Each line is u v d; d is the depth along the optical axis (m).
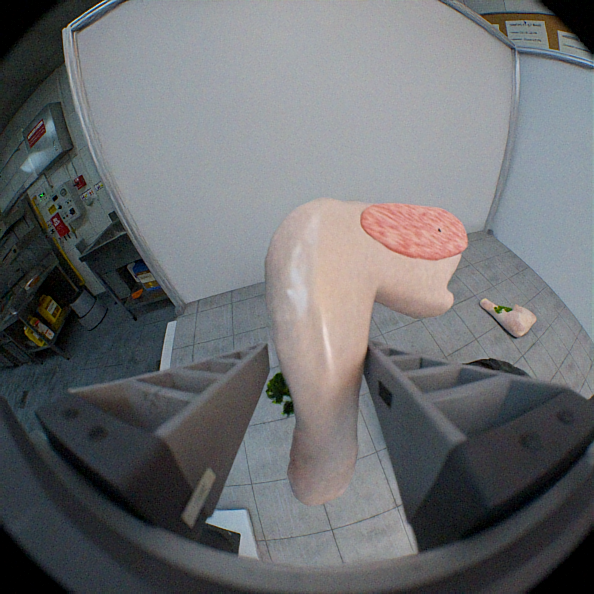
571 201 0.210
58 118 0.576
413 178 0.412
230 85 0.221
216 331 0.434
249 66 0.204
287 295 0.074
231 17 0.126
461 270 0.466
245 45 0.173
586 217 0.173
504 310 0.317
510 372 0.136
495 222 0.537
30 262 1.314
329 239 0.079
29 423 0.742
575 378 0.170
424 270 0.086
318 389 0.063
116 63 0.115
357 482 0.210
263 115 0.273
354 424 0.062
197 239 0.403
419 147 0.357
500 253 0.494
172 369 0.056
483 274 0.443
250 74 0.215
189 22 0.112
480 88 0.232
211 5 0.097
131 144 0.233
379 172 0.390
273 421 0.293
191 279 0.465
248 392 0.065
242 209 0.387
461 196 0.471
